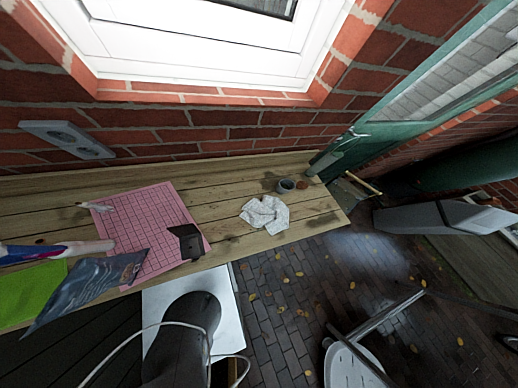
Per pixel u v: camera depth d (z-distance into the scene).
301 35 0.322
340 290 1.259
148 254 0.424
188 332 0.359
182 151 0.450
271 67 0.360
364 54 0.292
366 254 1.480
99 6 0.222
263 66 0.353
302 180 0.695
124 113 0.288
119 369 0.620
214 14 0.260
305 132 0.519
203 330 0.384
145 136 0.357
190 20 0.259
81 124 0.288
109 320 0.649
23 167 0.357
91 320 0.587
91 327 0.572
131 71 0.299
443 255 1.656
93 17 0.238
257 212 0.555
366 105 0.454
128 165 0.439
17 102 0.228
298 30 0.312
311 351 1.022
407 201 2.005
